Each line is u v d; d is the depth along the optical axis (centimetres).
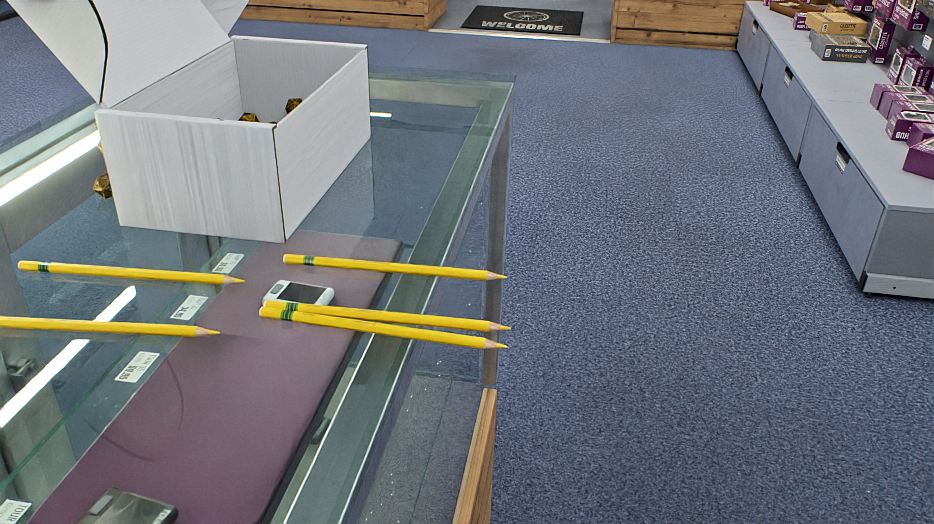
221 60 78.2
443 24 545.2
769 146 353.8
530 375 204.7
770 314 232.8
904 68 321.4
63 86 405.7
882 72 348.9
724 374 207.0
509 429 186.5
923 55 340.9
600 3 619.5
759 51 425.0
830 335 223.9
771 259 262.2
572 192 305.4
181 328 51.0
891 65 339.2
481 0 619.0
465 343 50.7
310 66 80.2
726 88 429.4
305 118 64.1
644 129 369.5
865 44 362.4
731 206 297.6
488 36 518.4
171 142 59.8
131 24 67.7
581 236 273.4
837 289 246.2
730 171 327.4
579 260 258.6
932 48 332.6
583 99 406.8
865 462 179.6
